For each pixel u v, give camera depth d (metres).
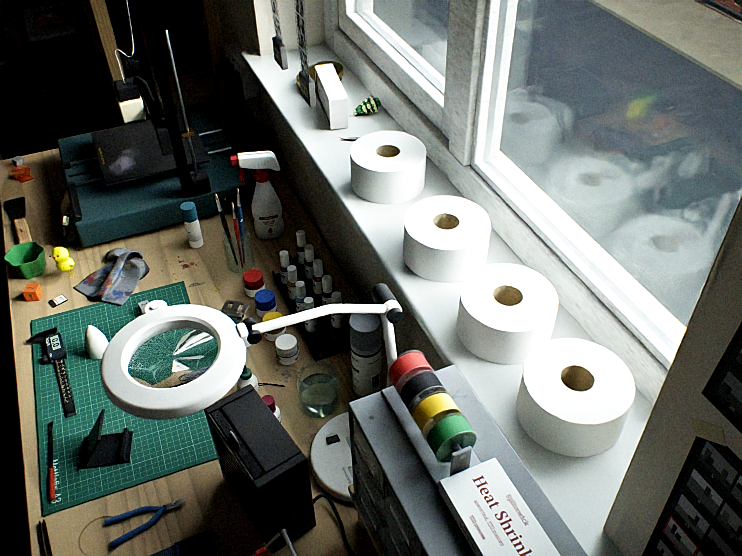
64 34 2.677
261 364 1.311
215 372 0.785
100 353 1.311
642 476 0.689
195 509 1.097
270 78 1.582
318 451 1.147
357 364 1.192
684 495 0.634
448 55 1.182
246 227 1.609
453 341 1.000
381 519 0.898
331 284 1.326
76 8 3.052
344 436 1.165
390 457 0.814
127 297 1.434
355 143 1.258
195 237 1.536
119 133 1.698
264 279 1.481
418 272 1.097
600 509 0.809
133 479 1.132
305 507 1.018
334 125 1.410
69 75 2.729
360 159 1.220
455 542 0.736
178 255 1.538
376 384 1.231
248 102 1.956
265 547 0.972
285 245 1.561
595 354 0.893
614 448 0.869
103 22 1.750
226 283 1.472
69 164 1.646
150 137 1.684
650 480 0.678
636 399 0.924
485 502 0.746
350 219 1.226
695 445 0.600
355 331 1.138
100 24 1.750
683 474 0.627
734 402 0.540
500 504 0.744
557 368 0.876
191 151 1.517
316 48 1.692
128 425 1.209
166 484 1.129
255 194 1.508
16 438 2.096
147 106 1.552
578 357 0.889
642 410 0.911
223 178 1.621
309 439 1.190
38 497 1.113
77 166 1.660
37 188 1.725
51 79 2.711
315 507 1.098
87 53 2.831
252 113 1.949
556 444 0.854
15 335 1.368
